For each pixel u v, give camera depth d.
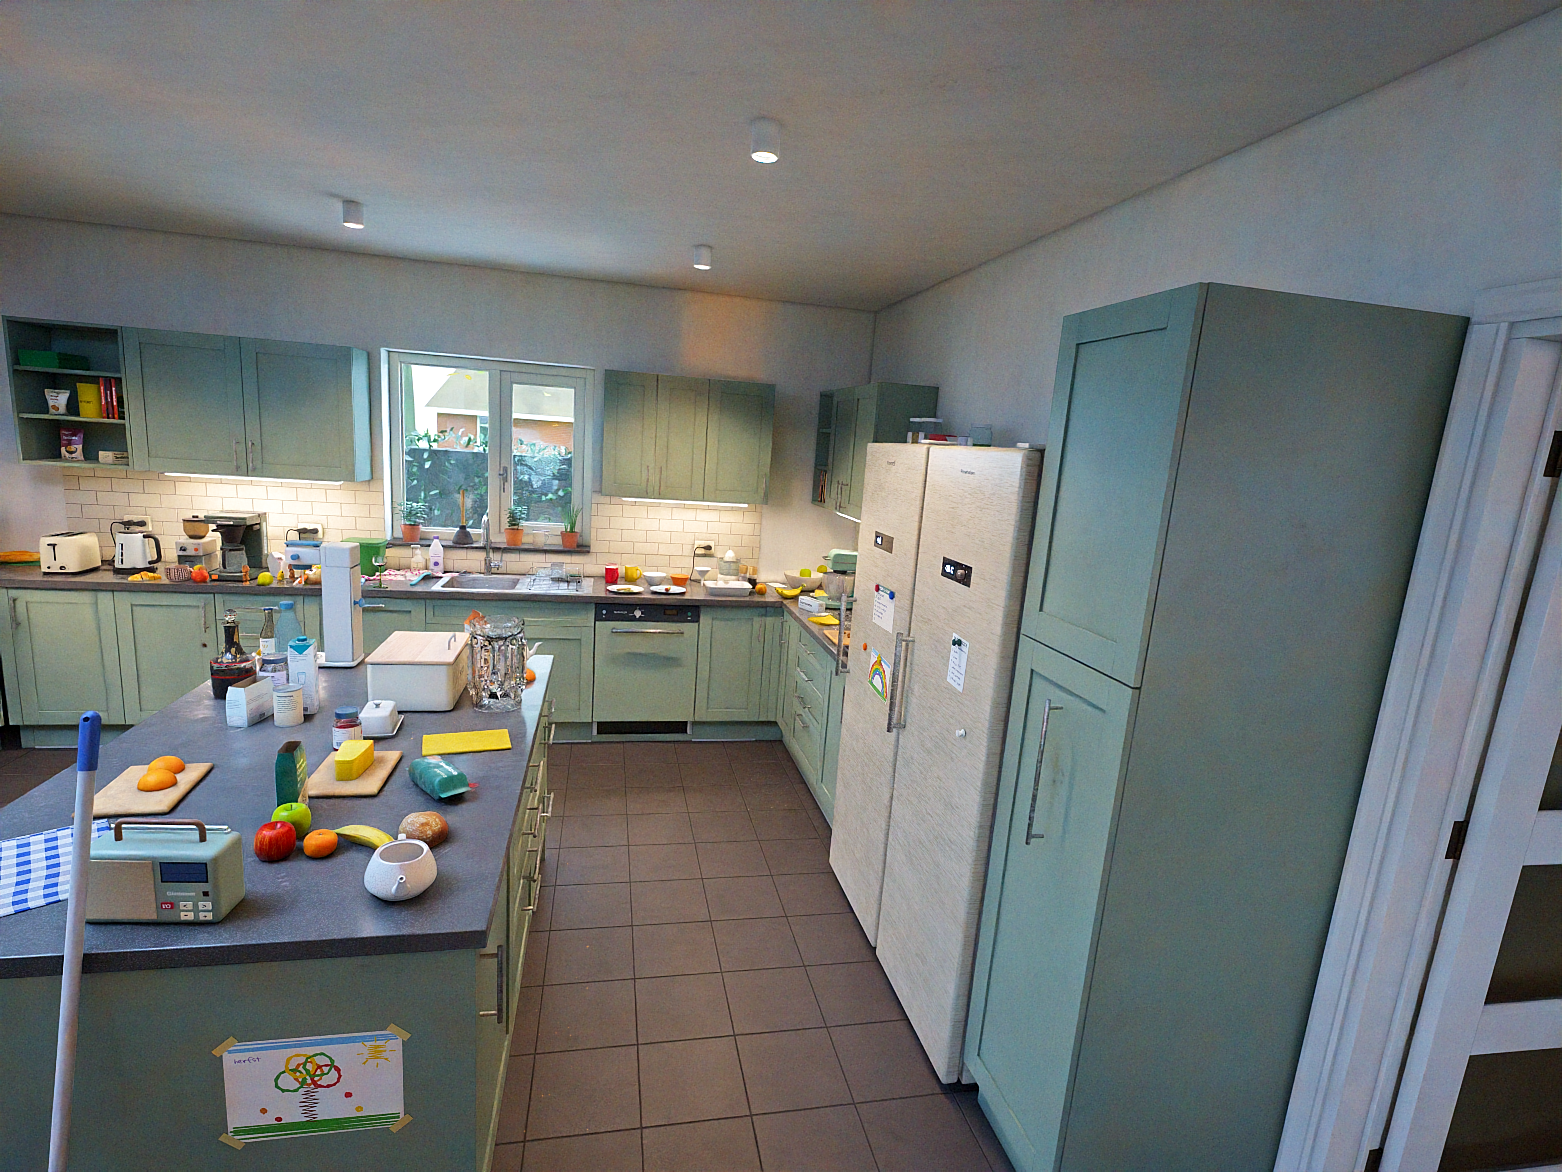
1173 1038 1.779
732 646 4.687
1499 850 1.647
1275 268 2.011
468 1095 1.518
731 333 4.889
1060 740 1.819
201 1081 1.404
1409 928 1.707
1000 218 2.903
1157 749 1.607
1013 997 1.990
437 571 4.725
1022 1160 1.912
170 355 4.030
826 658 3.786
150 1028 1.366
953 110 2.024
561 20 1.718
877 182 2.610
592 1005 2.545
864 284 4.242
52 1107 1.359
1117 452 1.646
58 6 1.820
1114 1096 1.778
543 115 2.251
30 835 1.643
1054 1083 1.789
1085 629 1.737
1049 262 3.056
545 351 4.690
